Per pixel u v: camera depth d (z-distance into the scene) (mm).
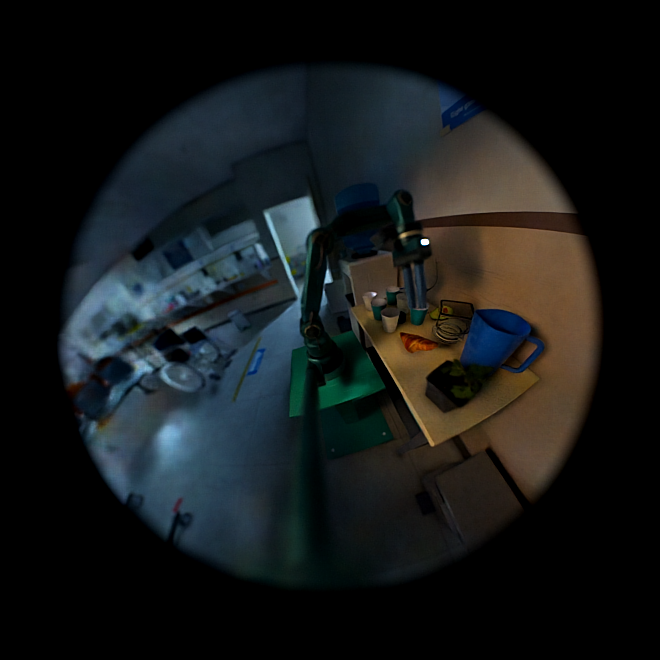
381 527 402
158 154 748
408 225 215
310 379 244
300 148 1634
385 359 433
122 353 3197
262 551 354
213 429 1025
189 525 412
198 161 1188
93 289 2141
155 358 2979
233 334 2670
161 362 2606
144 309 2433
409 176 433
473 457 344
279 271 2884
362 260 732
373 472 621
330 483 619
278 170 1797
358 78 291
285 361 1600
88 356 3201
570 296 133
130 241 1844
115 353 3122
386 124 368
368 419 869
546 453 169
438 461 563
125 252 2036
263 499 579
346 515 476
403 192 205
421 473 547
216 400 1315
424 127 257
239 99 623
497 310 253
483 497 237
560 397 160
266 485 645
